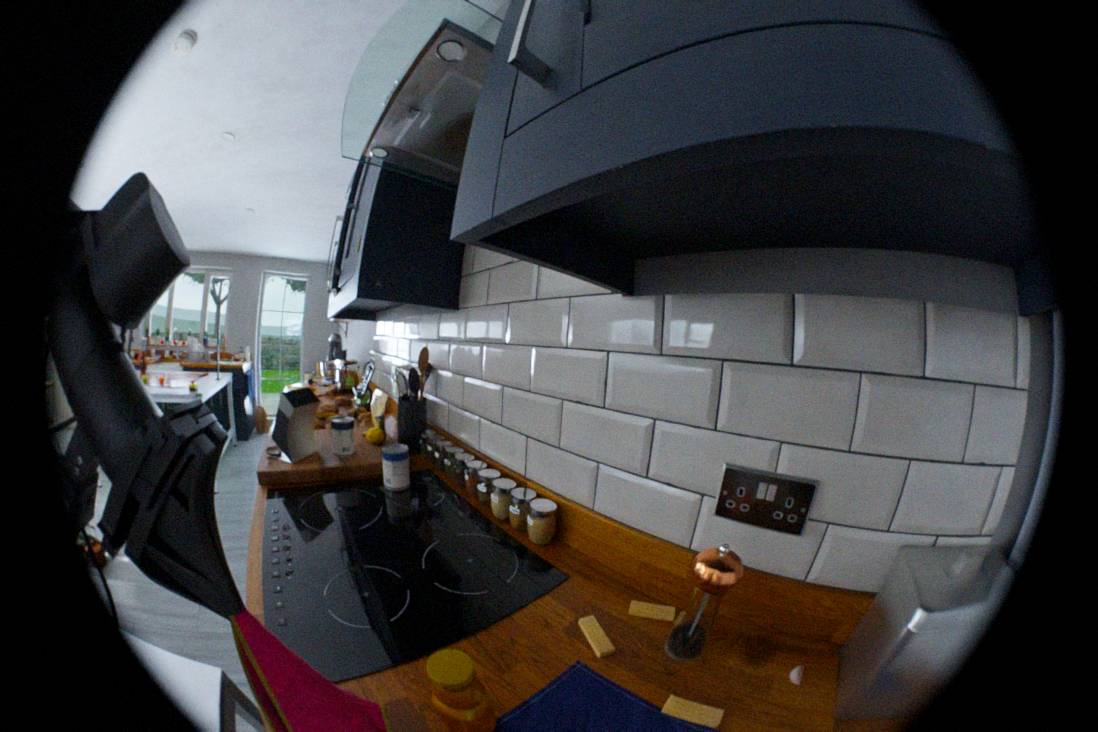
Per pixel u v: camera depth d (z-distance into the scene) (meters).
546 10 0.191
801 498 0.284
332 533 0.444
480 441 0.811
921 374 0.182
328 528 0.454
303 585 0.284
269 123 0.704
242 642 0.053
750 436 0.356
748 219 0.279
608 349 0.529
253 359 2.710
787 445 0.316
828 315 0.281
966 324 0.122
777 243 0.318
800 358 0.310
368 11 0.379
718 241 0.361
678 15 0.100
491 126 0.236
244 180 1.051
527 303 0.684
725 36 0.086
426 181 0.777
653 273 0.477
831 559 0.238
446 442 0.890
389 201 0.711
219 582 0.062
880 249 0.223
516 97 0.211
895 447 0.202
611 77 0.142
